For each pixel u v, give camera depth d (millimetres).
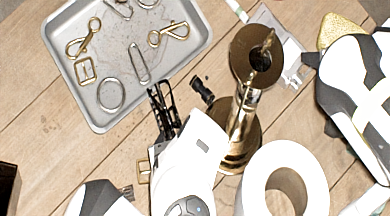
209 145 1110
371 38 1023
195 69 1485
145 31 1495
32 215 1370
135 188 1403
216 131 1114
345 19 1505
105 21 1493
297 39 1526
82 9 1492
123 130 1434
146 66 1468
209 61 1493
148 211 1392
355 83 980
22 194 1379
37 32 1477
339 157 1459
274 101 1481
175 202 970
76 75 1444
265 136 1457
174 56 1485
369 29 1548
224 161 1428
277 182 1392
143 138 1433
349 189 1441
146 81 1459
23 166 1395
